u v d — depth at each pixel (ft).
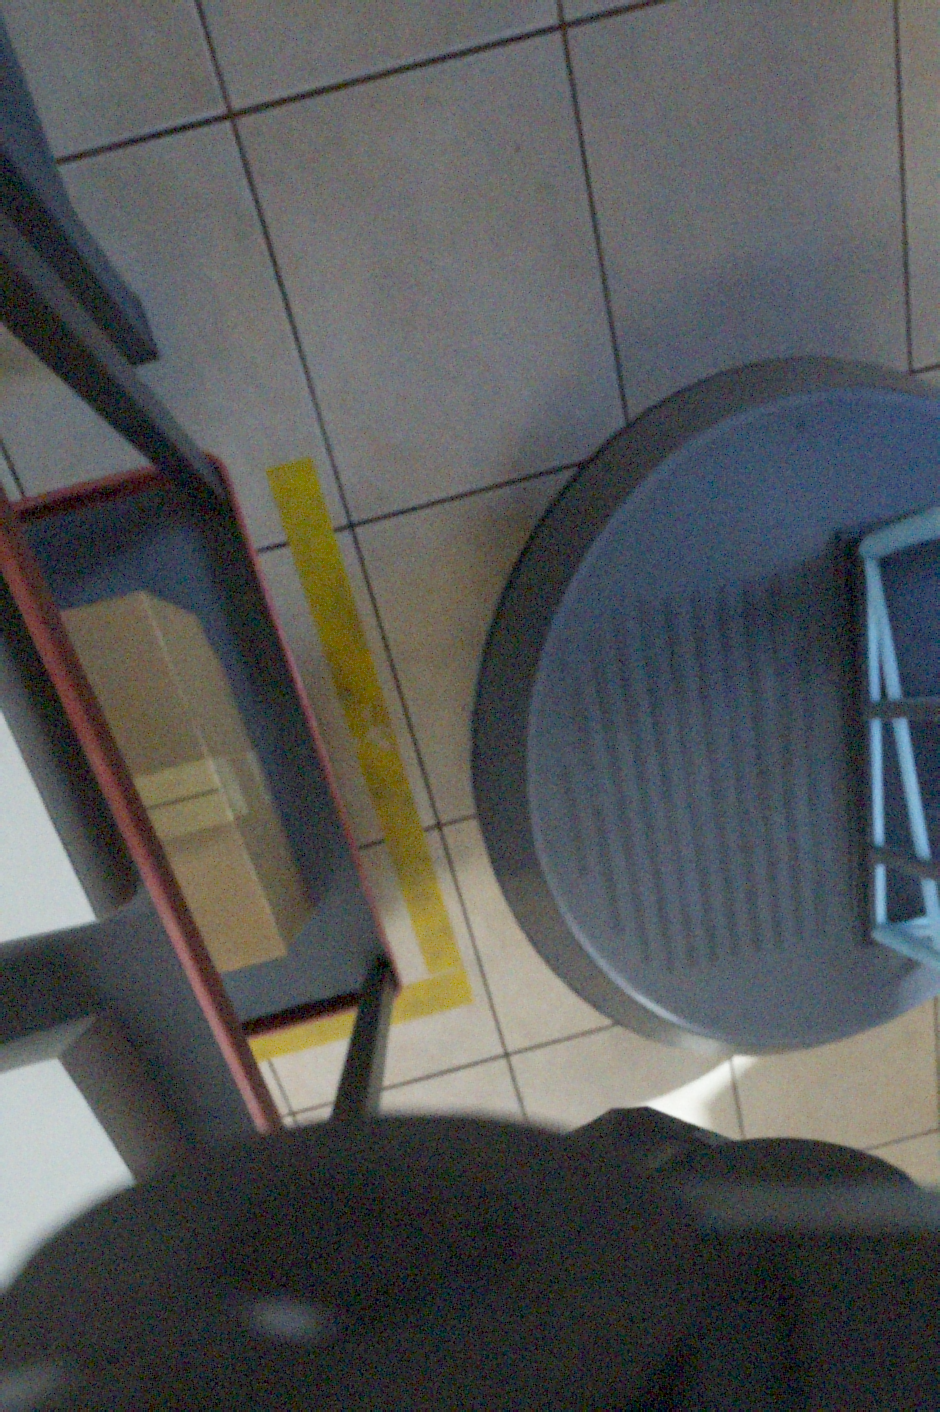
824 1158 0.319
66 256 2.154
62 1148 1.013
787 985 2.956
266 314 2.761
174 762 2.173
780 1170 0.308
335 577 3.089
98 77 2.494
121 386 1.588
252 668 2.655
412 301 2.792
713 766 2.609
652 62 2.623
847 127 2.743
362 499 3.002
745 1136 4.328
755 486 2.315
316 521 3.011
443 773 3.419
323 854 2.916
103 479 2.336
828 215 2.830
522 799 2.615
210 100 2.542
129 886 1.033
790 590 2.433
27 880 0.897
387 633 3.187
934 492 2.374
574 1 2.547
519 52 2.578
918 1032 4.196
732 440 2.264
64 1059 0.978
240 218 2.658
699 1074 4.144
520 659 2.505
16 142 1.860
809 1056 4.176
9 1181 1.023
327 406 2.880
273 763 2.777
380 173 2.653
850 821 2.723
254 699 2.692
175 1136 1.183
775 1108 4.278
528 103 2.628
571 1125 4.175
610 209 2.756
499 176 2.690
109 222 2.625
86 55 2.472
